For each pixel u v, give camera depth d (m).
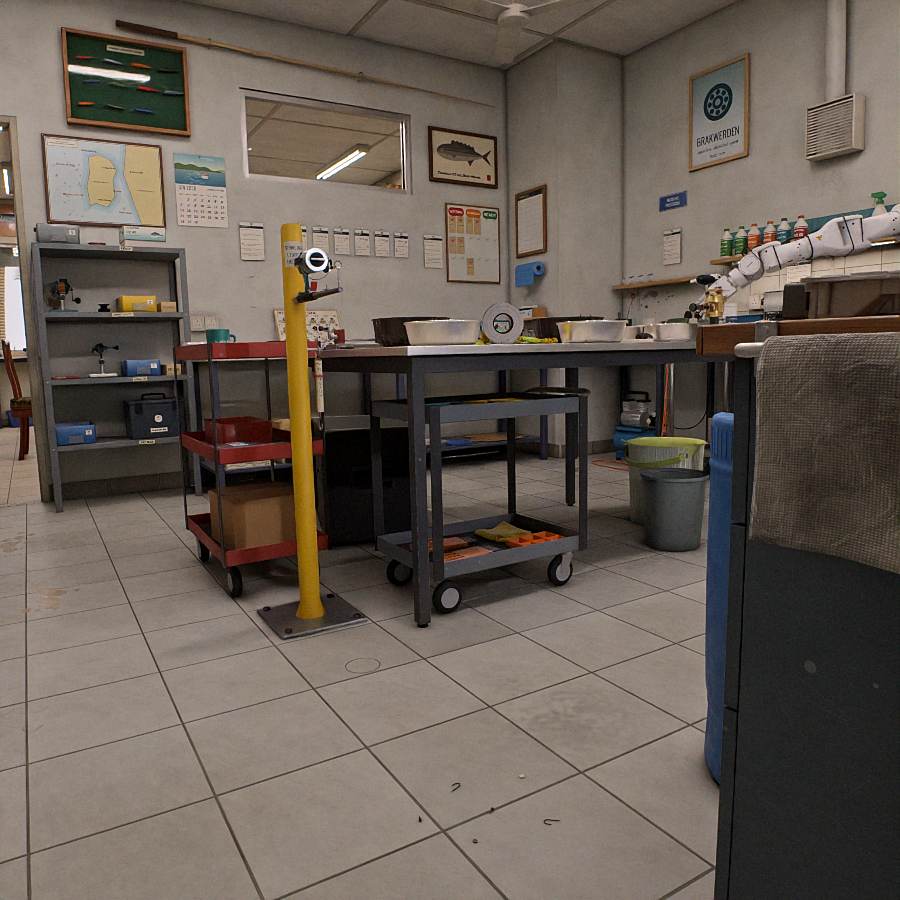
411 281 5.006
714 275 2.713
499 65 5.145
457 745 1.396
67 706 1.582
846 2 3.644
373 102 4.720
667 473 2.873
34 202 3.772
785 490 0.552
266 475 4.599
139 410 3.870
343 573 2.533
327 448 2.806
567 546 2.292
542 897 0.991
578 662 1.757
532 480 4.266
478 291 5.304
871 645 0.582
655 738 1.399
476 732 1.443
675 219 4.771
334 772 1.313
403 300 4.989
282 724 1.491
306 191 4.548
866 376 0.490
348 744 1.409
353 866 1.064
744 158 4.272
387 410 2.206
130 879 1.040
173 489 4.264
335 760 1.353
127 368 3.818
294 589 2.370
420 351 1.879
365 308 4.845
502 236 5.365
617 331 2.282
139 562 2.725
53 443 3.631
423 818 1.174
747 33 4.164
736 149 4.299
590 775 1.282
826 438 0.520
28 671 1.766
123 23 3.848
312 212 4.583
